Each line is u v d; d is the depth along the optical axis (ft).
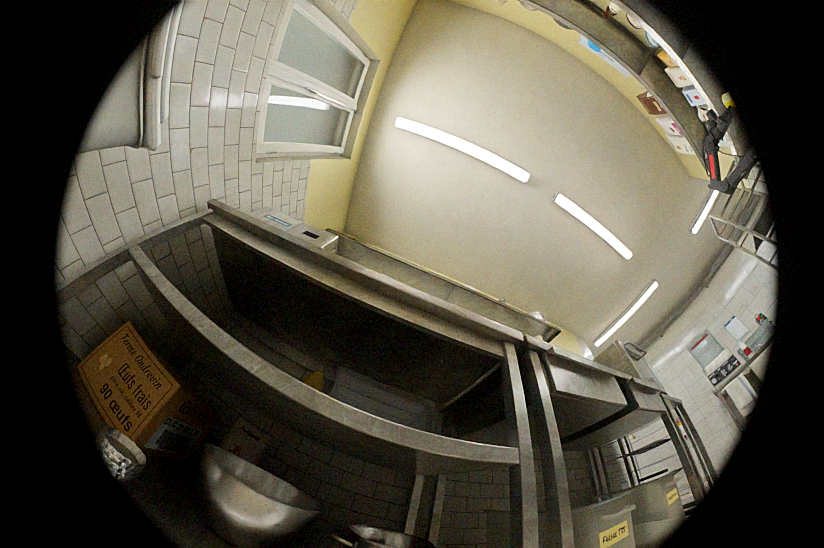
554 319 7.115
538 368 1.601
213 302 2.329
